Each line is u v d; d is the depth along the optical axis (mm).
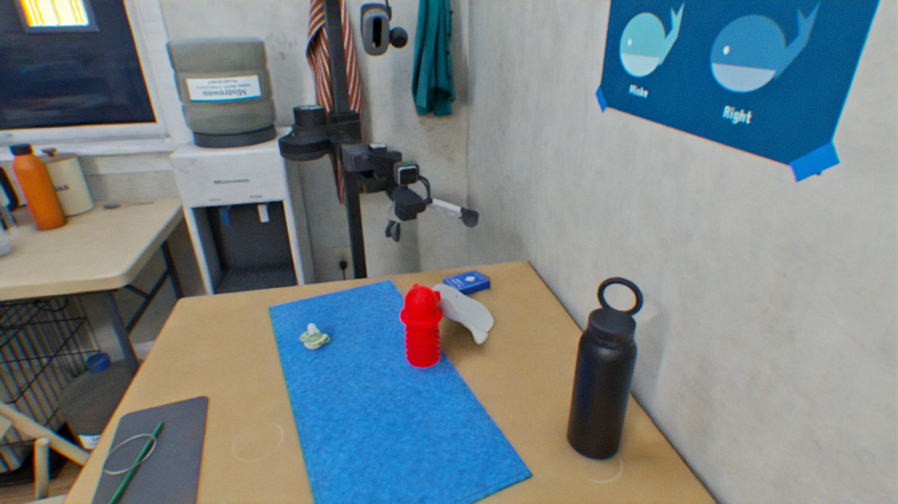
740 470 606
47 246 1322
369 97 1726
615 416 647
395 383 826
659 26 673
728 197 581
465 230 2033
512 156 1354
